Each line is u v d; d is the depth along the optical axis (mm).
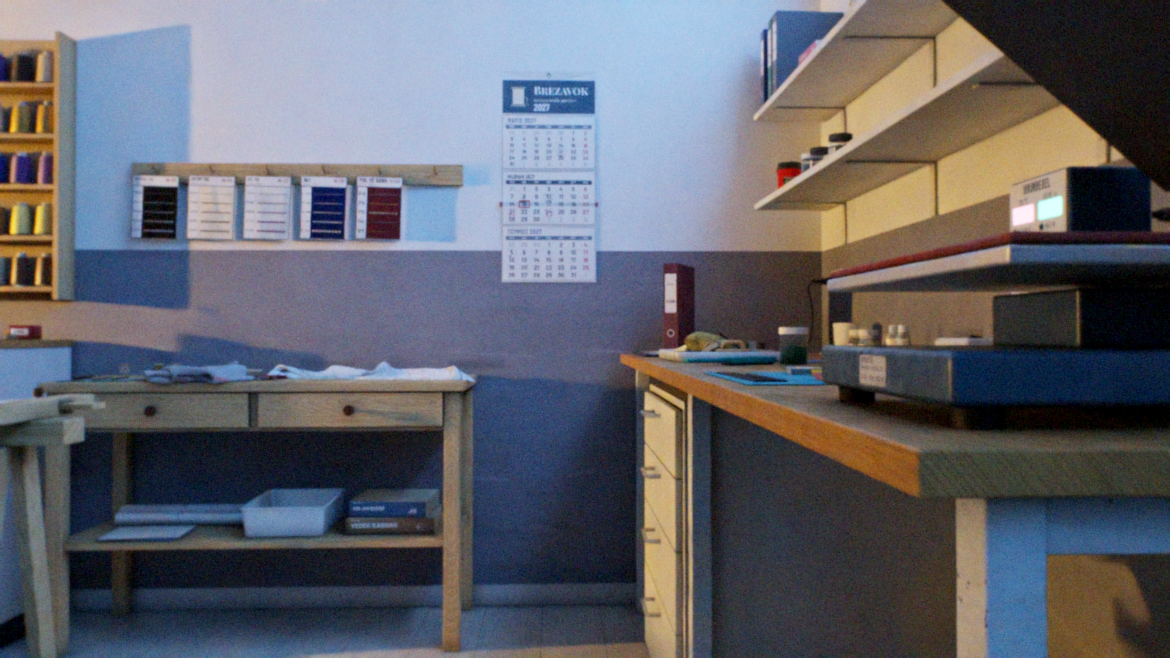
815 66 2317
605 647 2535
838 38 2097
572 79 2969
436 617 2804
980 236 1870
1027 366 601
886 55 2226
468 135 2953
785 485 1766
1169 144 885
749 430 1765
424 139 2947
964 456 513
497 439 2940
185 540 2509
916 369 657
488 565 2932
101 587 2884
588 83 2969
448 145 2950
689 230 2975
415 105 2948
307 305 2924
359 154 2938
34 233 2887
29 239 2796
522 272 2948
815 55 2226
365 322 2930
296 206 2928
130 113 2912
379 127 2942
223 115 2923
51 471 2464
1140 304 687
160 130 2915
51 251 2889
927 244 2138
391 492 2716
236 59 2928
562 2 2972
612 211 2967
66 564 2490
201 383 2464
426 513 2577
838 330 2444
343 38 2942
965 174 1939
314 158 2932
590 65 2972
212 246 2915
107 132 2908
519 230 2950
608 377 2957
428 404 2492
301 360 2920
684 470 1759
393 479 2925
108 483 2890
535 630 2681
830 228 2896
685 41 2985
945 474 512
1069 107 948
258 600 2896
